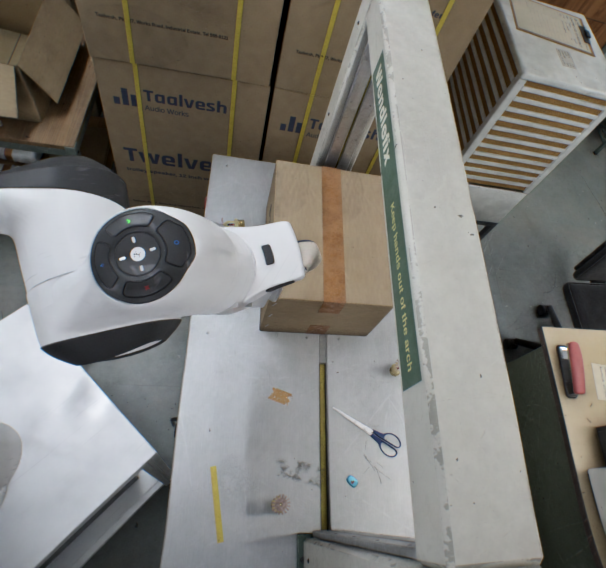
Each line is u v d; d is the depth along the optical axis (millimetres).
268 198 1212
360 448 1019
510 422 445
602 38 2653
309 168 1106
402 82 652
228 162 1293
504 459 425
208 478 908
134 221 323
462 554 375
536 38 1523
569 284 1849
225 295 397
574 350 1239
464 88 1791
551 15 1633
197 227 344
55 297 346
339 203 1080
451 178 586
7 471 785
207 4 1050
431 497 410
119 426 878
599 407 1243
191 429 943
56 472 815
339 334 1130
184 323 1797
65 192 368
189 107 1324
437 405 433
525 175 1866
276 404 1014
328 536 788
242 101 1314
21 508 784
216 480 909
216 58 1182
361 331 1118
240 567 850
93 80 1474
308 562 832
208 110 1338
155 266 319
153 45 1135
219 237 373
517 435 441
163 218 328
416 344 473
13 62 1414
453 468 408
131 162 1519
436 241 529
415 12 752
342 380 1081
